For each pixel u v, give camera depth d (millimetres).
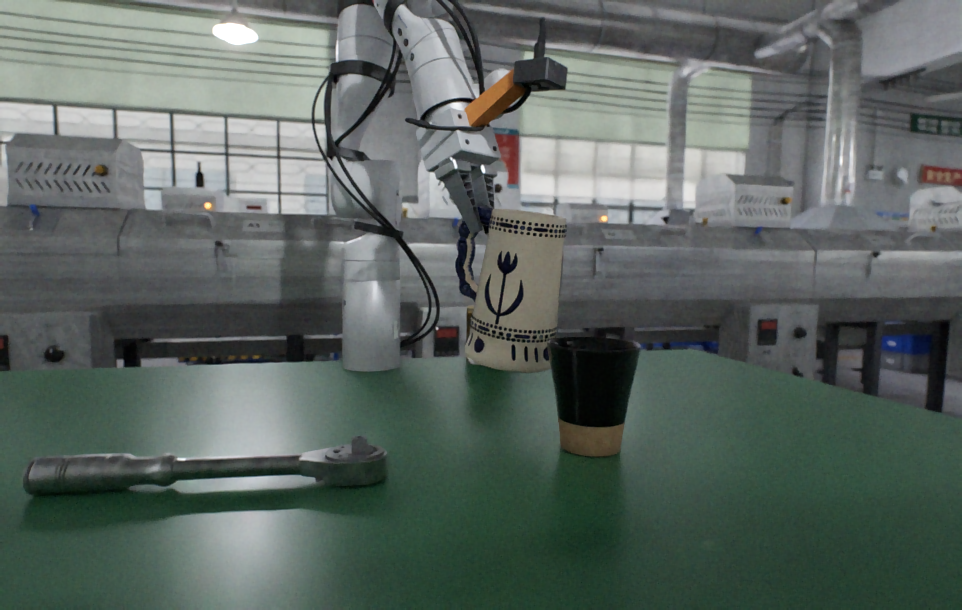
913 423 604
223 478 435
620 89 6876
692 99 7137
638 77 6923
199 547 332
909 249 2257
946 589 297
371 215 807
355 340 844
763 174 7537
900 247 2256
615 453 495
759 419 613
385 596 286
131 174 1729
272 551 328
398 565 315
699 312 2068
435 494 410
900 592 294
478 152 621
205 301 1602
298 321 1717
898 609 279
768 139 7510
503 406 656
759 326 1994
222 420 588
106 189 1709
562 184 6860
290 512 378
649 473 454
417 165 6351
